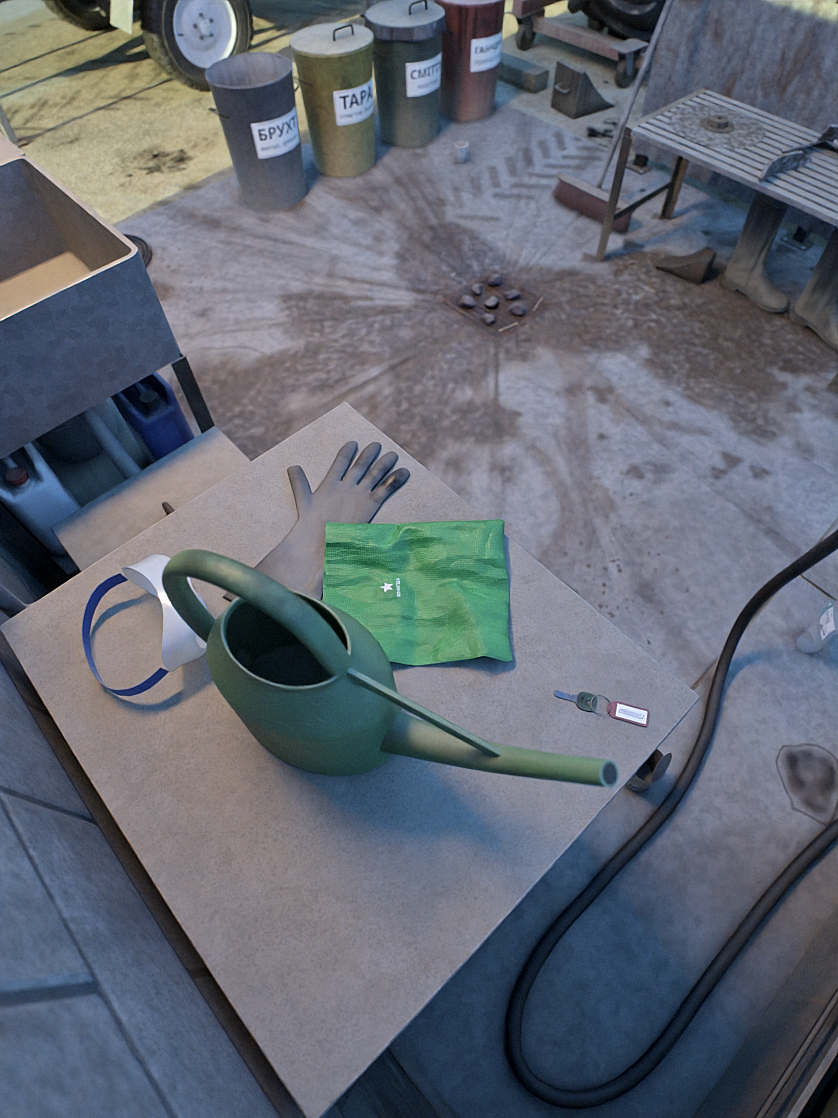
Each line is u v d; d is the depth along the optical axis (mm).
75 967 439
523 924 1327
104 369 1290
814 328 2315
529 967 1262
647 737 723
